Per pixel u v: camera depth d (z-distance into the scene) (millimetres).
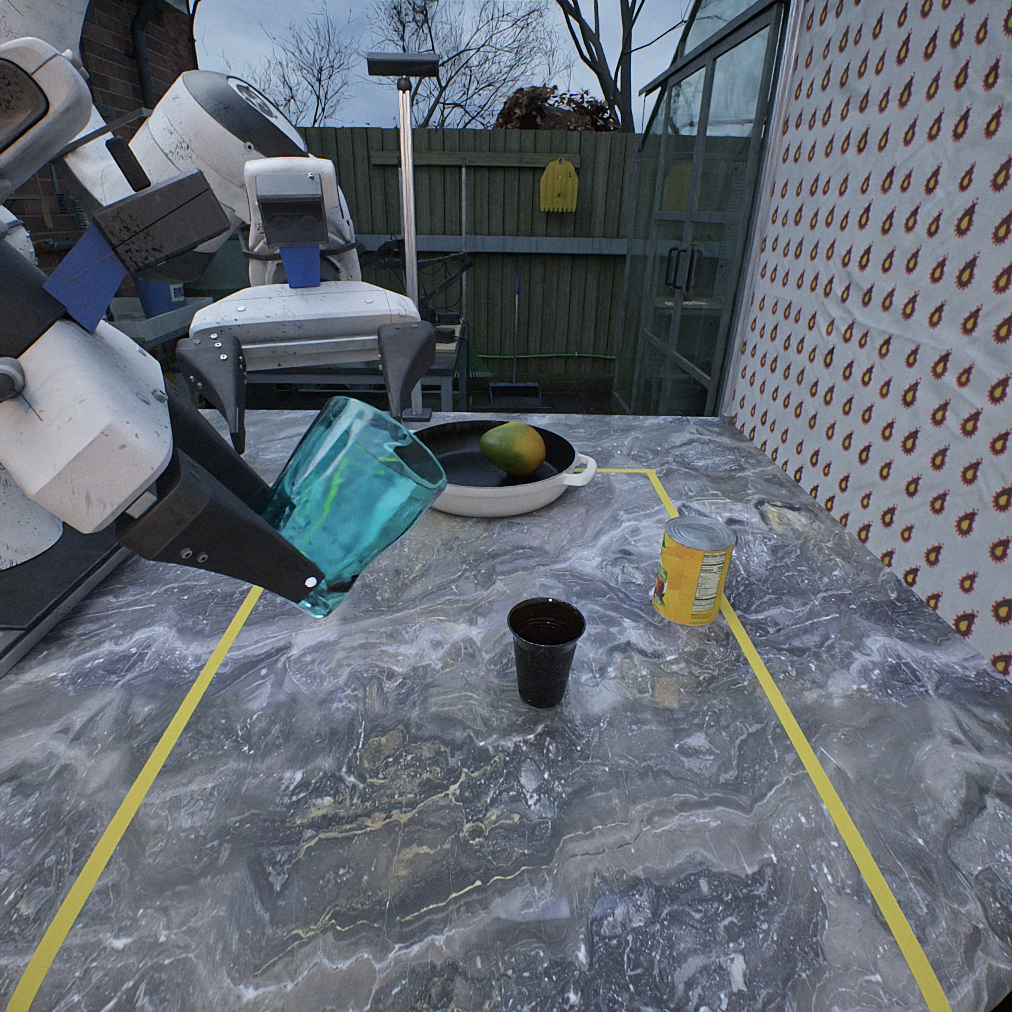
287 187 371
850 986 339
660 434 1212
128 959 348
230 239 3467
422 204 3998
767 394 1118
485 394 4536
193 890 387
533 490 848
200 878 395
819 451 935
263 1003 331
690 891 392
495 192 3971
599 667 591
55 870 395
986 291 609
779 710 540
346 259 466
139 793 452
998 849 415
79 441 177
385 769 478
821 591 714
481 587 714
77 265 208
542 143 3842
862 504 822
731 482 1002
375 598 690
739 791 463
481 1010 330
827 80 908
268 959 351
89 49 2826
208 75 426
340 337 416
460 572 742
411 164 1057
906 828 433
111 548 692
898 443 748
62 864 399
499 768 481
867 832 430
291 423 1239
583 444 1152
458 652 608
